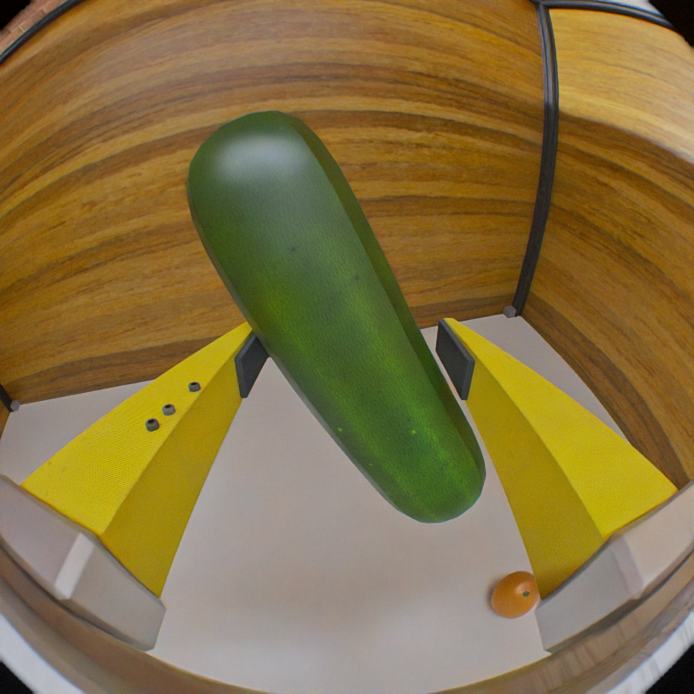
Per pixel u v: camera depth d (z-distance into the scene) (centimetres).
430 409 8.5
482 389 7.0
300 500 30.8
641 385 28.4
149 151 25.4
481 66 25.9
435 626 18.9
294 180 6.4
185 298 38.5
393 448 8.4
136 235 31.1
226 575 23.5
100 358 39.5
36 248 25.5
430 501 8.7
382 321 7.9
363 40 22.6
